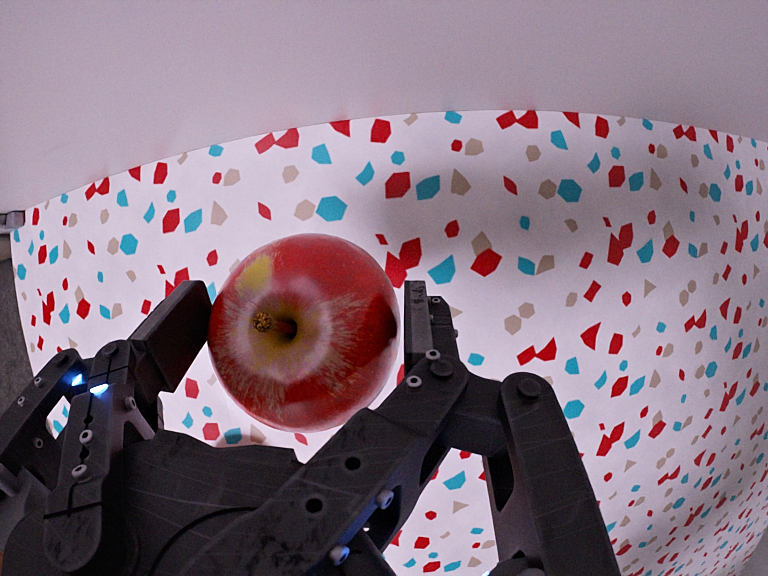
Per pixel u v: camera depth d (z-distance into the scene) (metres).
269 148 0.262
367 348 0.102
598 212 0.268
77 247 0.271
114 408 0.055
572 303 0.278
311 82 0.186
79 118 0.145
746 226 0.267
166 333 0.092
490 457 0.073
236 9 0.105
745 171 0.259
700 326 0.282
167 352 0.092
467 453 0.296
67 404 0.294
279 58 0.152
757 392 0.295
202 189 0.265
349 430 0.054
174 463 0.052
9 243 0.721
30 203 0.251
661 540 0.323
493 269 0.274
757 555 0.415
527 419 0.060
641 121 0.256
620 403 0.291
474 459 0.297
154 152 0.240
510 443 0.058
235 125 0.230
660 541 0.323
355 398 0.103
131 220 0.268
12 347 1.050
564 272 0.275
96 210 0.266
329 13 0.121
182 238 0.271
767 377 0.292
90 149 0.192
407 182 0.266
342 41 0.145
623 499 0.308
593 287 0.276
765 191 0.261
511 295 0.277
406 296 0.100
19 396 0.057
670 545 0.326
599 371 0.286
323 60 0.162
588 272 0.275
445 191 0.267
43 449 0.055
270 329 0.086
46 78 0.097
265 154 0.262
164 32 0.105
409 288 0.104
